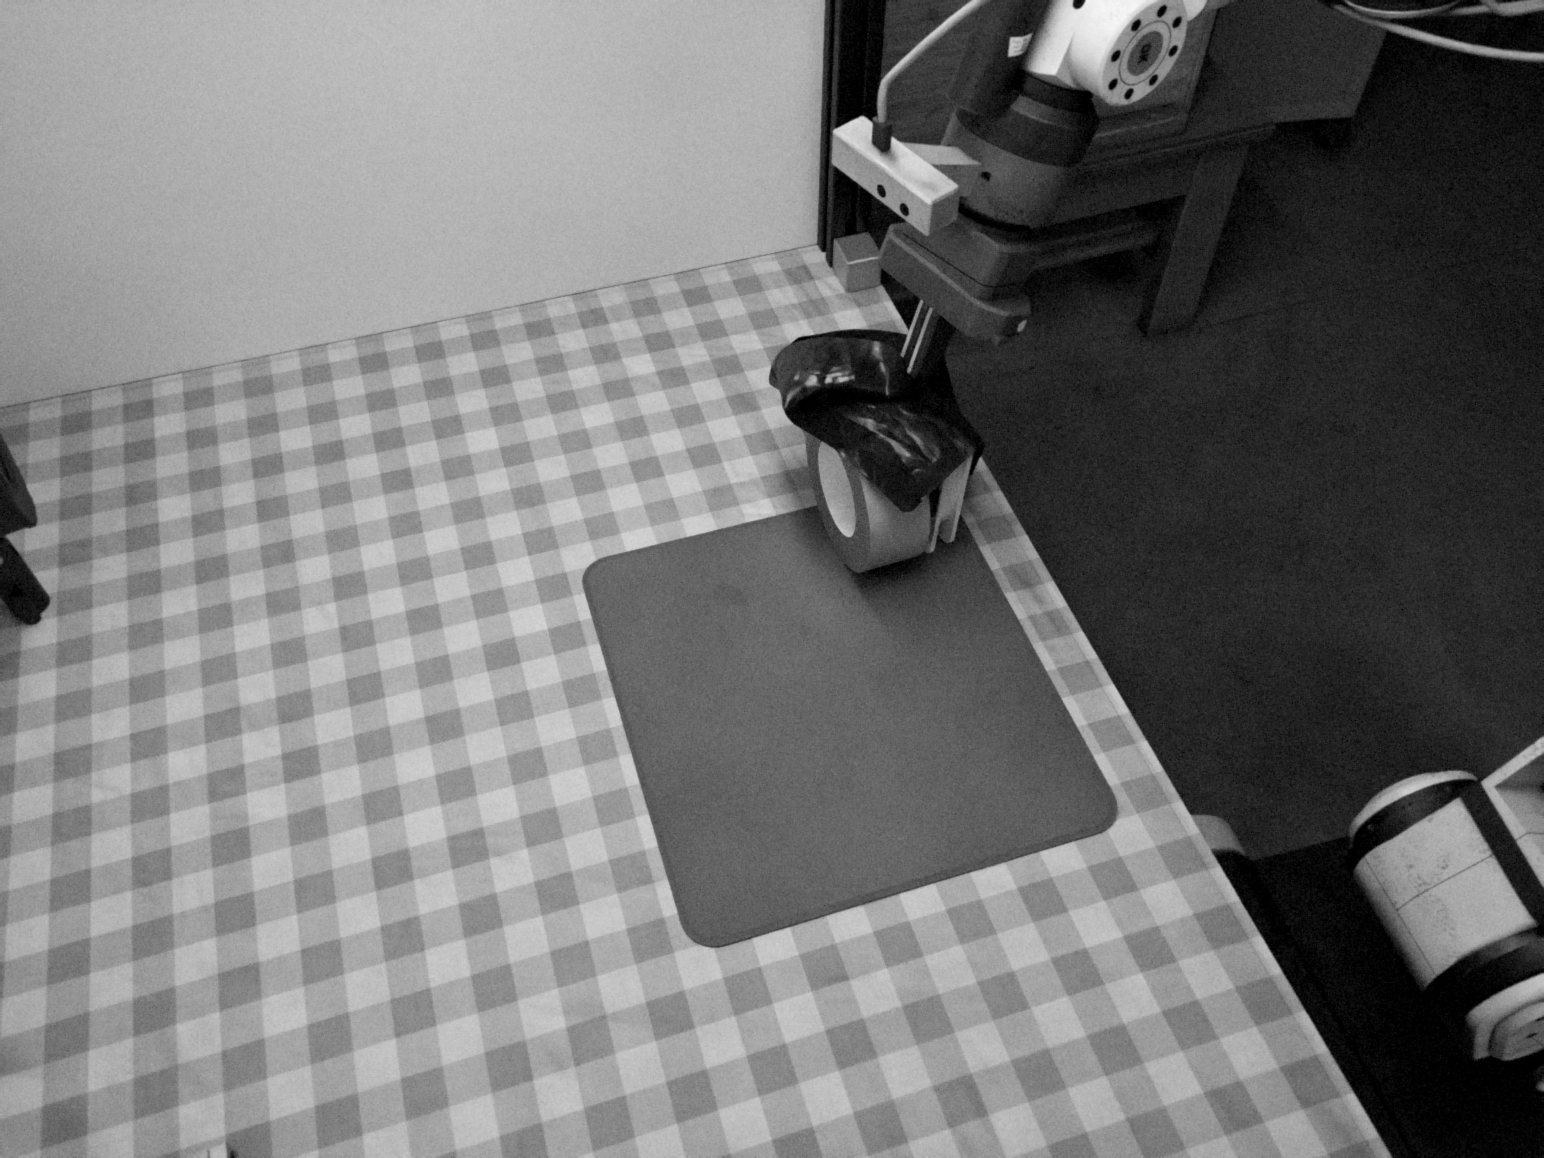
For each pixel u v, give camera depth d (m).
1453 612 1.982
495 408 1.174
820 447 1.030
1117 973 0.847
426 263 1.195
